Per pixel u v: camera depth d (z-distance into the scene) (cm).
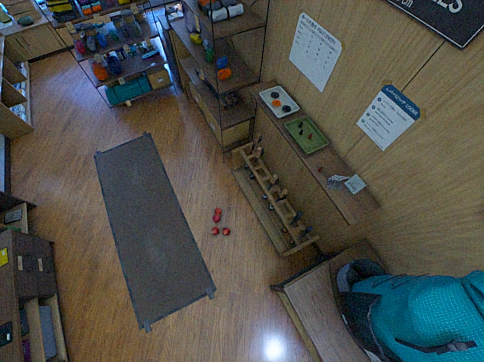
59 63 300.6
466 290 50.9
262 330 158.6
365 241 114.3
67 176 217.3
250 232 191.2
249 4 118.9
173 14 192.3
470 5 43.0
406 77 62.8
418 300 56.6
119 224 194.6
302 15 88.5
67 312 163.5
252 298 168.4
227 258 181.9
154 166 220.6
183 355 151.8
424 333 53.5
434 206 71.7
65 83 280.6
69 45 308.1
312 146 109.6
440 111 58.3
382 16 61.1
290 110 118.5
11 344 115.6
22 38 271.0
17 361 112.1
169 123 245.5
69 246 186.3
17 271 137.5
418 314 55.5
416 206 78.5
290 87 120.3
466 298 51.0
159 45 312.8
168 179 214.0
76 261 180.7
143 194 207.3
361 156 94.2
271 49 120.1
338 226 136.4
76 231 192.2
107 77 214.8
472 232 63.2
